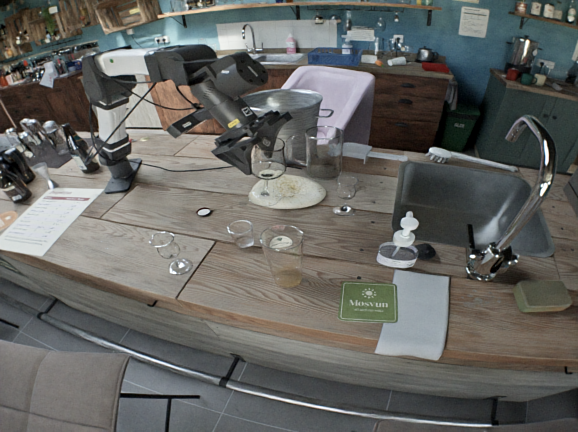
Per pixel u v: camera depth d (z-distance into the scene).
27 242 0.667
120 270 0.595
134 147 1.031
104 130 0.690
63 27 2.678
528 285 0.484
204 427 1.034
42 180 0.904
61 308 1.502
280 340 0.758
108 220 0.726
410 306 0.505
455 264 0.573
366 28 2.216
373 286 0.542
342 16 2.178
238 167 0.563
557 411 0.929
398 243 0.529
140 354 1.106
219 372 1.240
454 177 0.860
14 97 3.154
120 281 0.572
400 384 0.935
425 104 2.146
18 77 3.333
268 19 2.335
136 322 1.125
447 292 0.520
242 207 0.737
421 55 2.118
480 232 0.871
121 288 0.593
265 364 1.122
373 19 2.137
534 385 0.707
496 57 2.097
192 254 0.625
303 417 1.068
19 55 3.100
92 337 1.159
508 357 0.419
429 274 0.555
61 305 1.518
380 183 0.790
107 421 0.511
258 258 0.611
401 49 2.100
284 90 0.853
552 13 1.519
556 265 0.548
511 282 0.528
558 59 1.902
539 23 1.718
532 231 0.676
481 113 2.468
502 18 1.804
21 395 0.537
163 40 2.636
